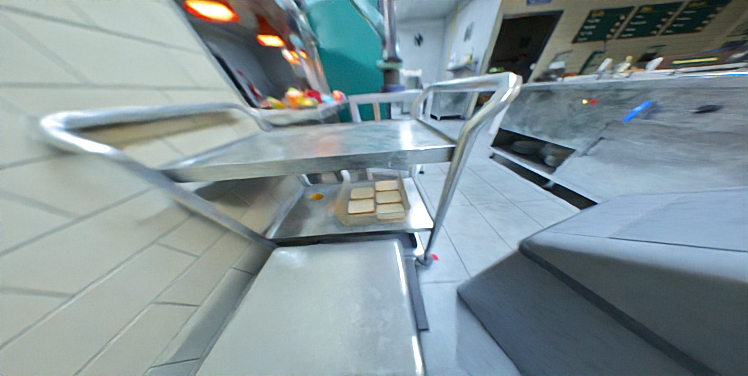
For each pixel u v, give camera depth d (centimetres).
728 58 154.2
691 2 261.9
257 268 49.6
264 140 43.2
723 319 14.3
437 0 341.6
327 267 32.7
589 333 25.4
